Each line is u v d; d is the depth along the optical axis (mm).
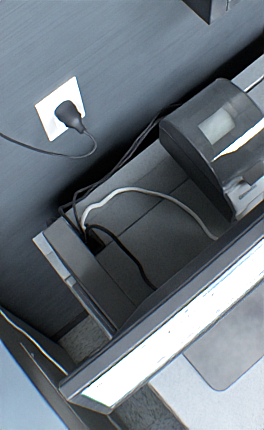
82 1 788
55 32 794
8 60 764
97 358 533
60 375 1270
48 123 937
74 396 519
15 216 1098
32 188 1068
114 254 962
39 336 1512
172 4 959
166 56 1074
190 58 1151
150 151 1040
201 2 857
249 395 861
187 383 871
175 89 1205
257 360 873
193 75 1219
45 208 1168
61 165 1085
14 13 709
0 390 851
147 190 1005
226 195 922
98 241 969
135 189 1004
